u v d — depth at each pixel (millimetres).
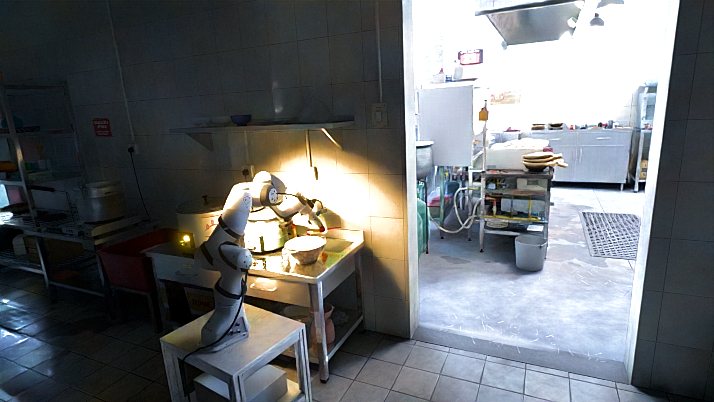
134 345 2453
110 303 2745
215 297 1600
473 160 3771
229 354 1518
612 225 4147
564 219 4452
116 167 3158
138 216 2953
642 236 1826
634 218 4336
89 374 2197
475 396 1874
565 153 5749
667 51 1606
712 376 1737
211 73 2524
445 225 4477
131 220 2904
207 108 2608
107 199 2761
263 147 2487
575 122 6027
